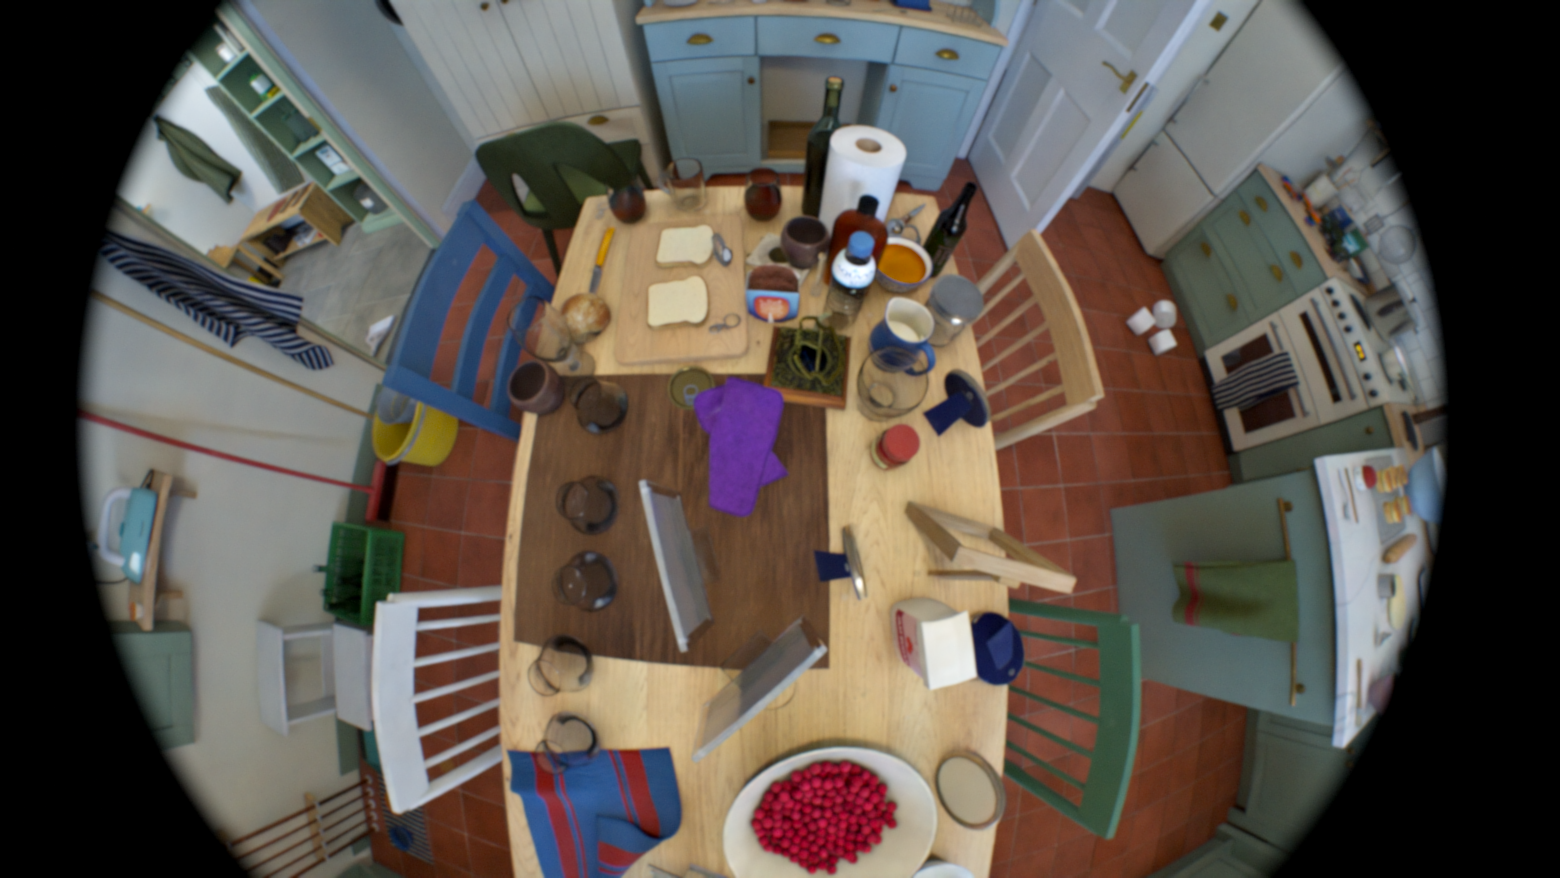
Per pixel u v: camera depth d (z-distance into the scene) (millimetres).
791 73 1548
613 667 507
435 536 1294
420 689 1091
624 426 623
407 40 1048
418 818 888
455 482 1366
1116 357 1515
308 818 596
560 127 844
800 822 397
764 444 599
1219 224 1217
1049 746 1015
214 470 637
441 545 1283
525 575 547
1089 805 358
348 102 921
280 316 811
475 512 1328
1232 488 744
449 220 1763
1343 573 347
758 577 549
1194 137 1161
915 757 456
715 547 564
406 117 1262
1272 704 456
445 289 575
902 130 1497
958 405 552
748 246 738
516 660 504
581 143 933
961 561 361
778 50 1173
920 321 576
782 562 556
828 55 1183
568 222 1235
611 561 557
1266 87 670
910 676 498
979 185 1861
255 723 576
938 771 438
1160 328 1577
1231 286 1216
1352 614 310
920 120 1432
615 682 500
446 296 580
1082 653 1122
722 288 680
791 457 605
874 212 509
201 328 573
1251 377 1113
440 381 1513
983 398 496
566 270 732
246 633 658
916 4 1019
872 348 606
